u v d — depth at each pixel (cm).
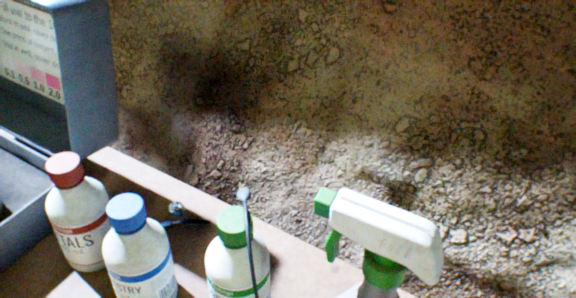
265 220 127.5
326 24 114.8
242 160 129.6
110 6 148.2
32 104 73.4
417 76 103.4
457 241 105.3
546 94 90.1
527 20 87.2
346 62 112.6
